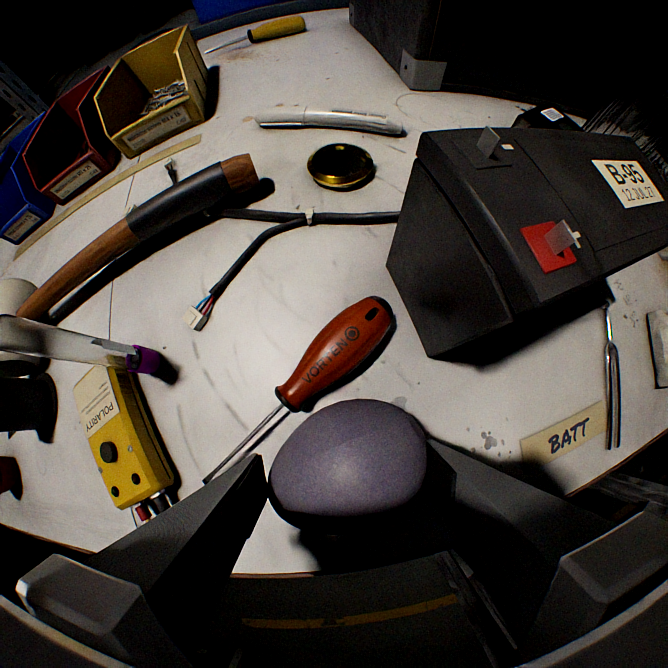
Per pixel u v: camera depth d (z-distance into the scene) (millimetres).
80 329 159
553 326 140
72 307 163
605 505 781
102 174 183
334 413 97
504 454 131
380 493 78
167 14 264
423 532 128
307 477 84
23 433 150
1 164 138
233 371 146
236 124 180
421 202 79
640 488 247
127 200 176
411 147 164
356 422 90
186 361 149
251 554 130
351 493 78
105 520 136
